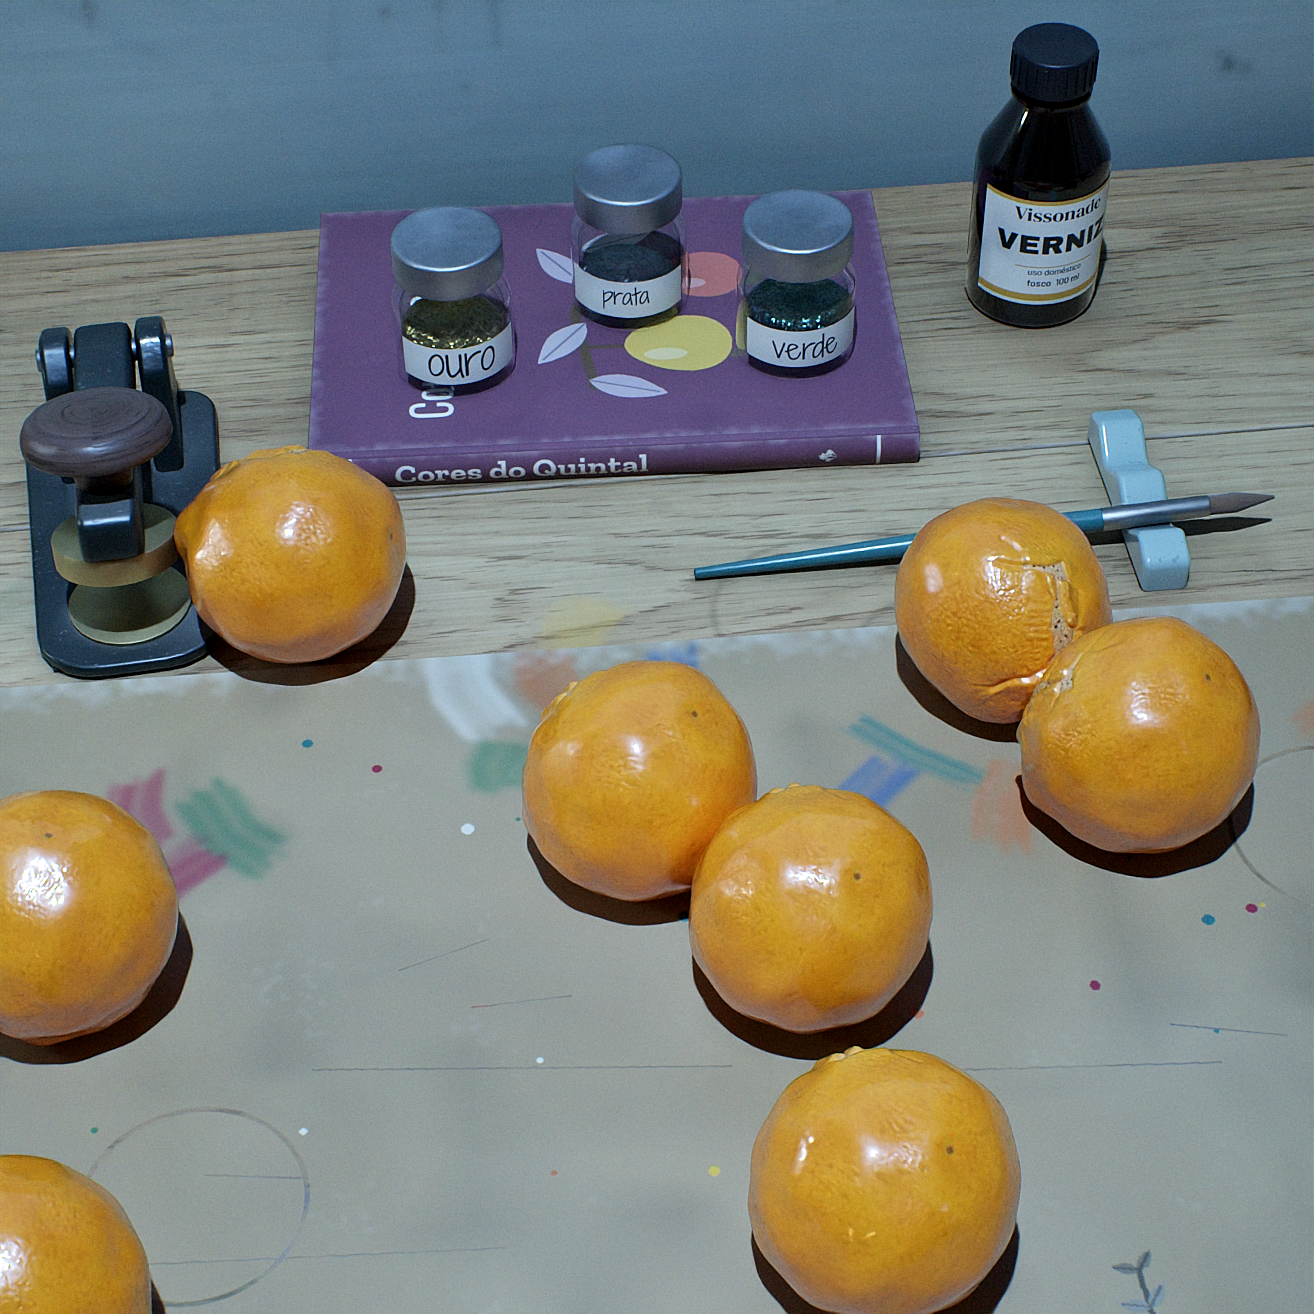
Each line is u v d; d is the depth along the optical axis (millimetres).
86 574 815
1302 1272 680
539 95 1001
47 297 983
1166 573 858
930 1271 632
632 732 730
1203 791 744
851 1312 644
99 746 817
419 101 997
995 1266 682
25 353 959
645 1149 709
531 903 771
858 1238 630
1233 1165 703
